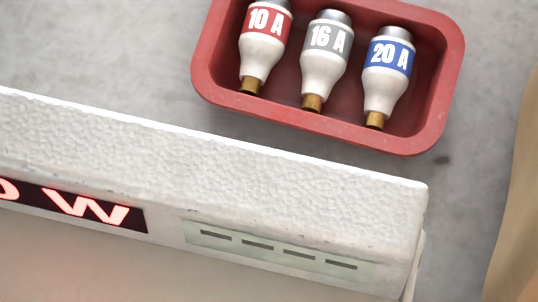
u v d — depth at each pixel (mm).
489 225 662
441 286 651
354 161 672
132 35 694
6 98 540
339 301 577
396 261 523
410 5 676
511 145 675
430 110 658
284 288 579
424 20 673
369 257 526
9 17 697
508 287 571
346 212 525
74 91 684
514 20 698
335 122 655
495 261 620
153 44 692
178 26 696
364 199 527
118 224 565
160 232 563
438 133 654
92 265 581
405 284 579
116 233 580
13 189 554
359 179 529
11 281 579
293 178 529
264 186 528
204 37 670
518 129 655
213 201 526
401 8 675
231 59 685
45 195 551
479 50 692
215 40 669
